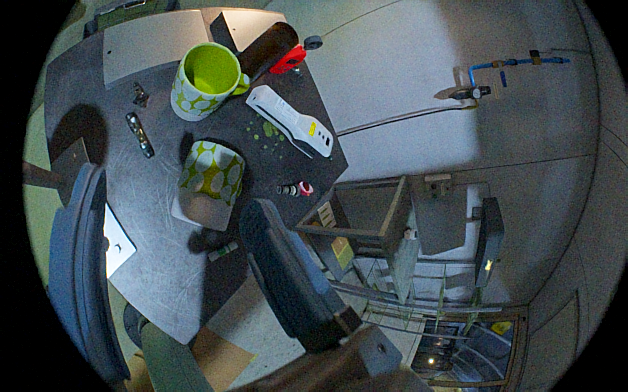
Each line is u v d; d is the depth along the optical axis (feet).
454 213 3.724
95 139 0.349
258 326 3.414
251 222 0.301
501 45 1.670
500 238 1.987
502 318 3.797
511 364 1.754
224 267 0.846
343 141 4.277
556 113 1.510
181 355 1.089
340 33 2.956
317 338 0.196
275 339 3.663
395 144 3.686
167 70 0.640
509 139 2.366
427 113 2.809
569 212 1.812
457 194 3.478
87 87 0.253
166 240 0.625
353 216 5.442
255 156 1.105
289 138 1.273
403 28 2.410
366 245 5.546
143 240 0.528
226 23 0.853
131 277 0.424
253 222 0.301
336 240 4.774
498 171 2.748
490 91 2.015
